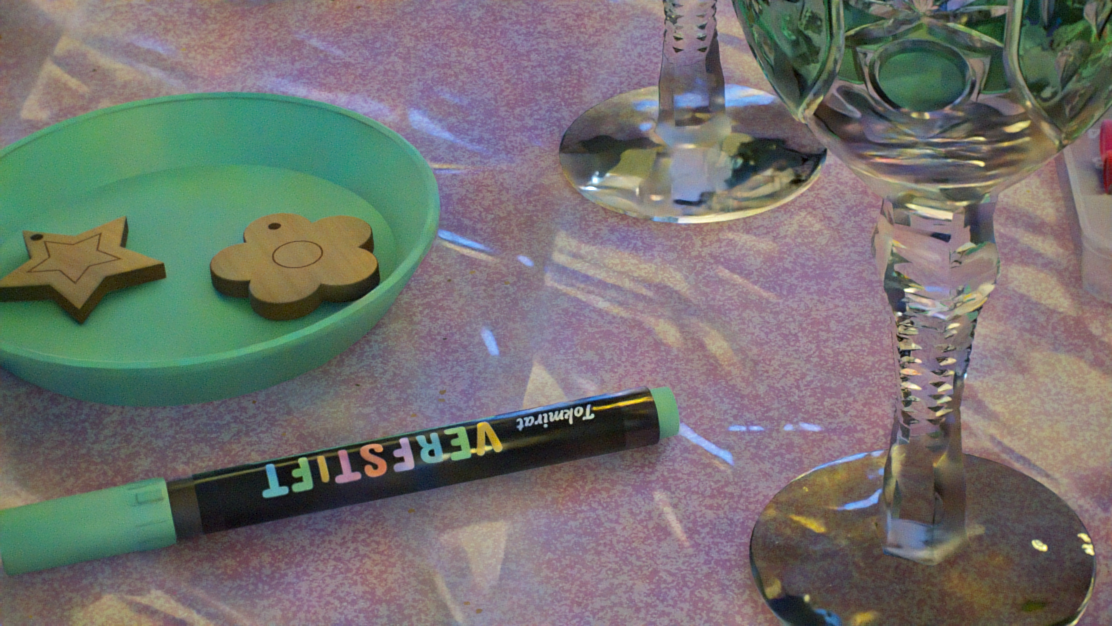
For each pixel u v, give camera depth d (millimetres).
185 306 558
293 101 606
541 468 507
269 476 489
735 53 654
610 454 510
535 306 557
